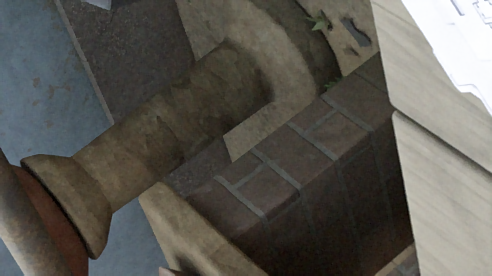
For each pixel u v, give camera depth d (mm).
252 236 1974
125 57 2992
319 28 2327
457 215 451
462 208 443
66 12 2809
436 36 332
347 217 2114
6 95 2854
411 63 408
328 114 2080
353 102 2082
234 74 2411
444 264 493
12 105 2880
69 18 2823
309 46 2366
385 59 423
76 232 2286
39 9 2780
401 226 2241
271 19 2379
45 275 671
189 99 2392
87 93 3004
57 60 2891
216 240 1907
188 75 2434
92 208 2291
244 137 3228
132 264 3449
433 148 433
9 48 2787
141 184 2373
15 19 2754
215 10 2814
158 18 2990
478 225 440
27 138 2963
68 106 2988
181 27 3052
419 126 439
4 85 2834
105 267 3386
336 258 2162
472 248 458
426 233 489
